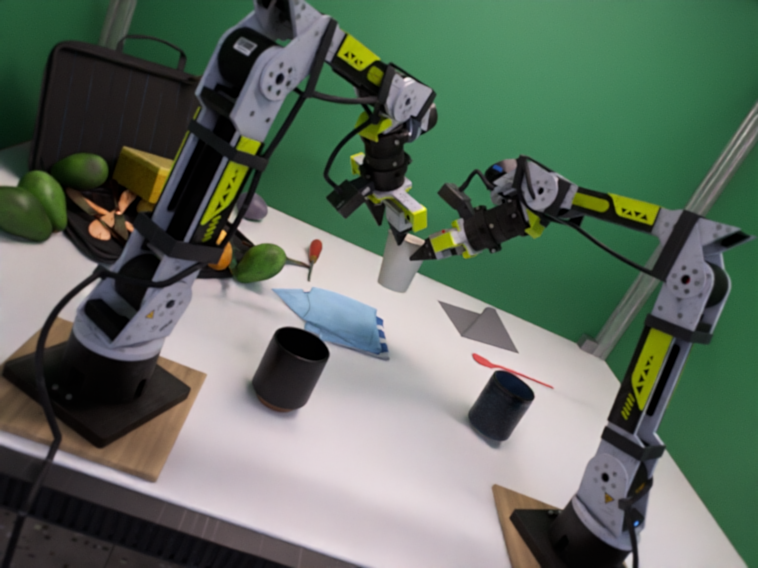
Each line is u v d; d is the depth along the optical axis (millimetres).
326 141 1468
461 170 1504
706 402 1270
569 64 1414
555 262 1604
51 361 671
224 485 664
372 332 1110
